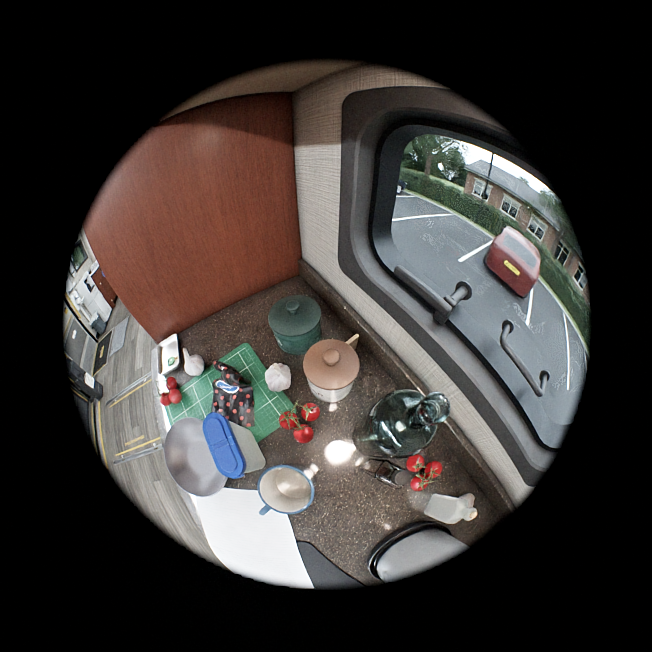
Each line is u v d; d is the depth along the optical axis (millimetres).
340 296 461
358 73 72
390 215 307
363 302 395
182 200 253
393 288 310
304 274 564
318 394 333
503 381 184
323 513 218
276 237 470
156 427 945
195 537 393
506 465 150
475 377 204
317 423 334
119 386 1070
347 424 333
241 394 359
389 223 321
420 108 78
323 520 207
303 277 584
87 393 708
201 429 281
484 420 194
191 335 455
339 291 466
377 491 244
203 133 165
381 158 204
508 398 175
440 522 168
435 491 224
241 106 155
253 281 526
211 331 465
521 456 115
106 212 118
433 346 257
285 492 240
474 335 234
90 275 1153
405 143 184
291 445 305
